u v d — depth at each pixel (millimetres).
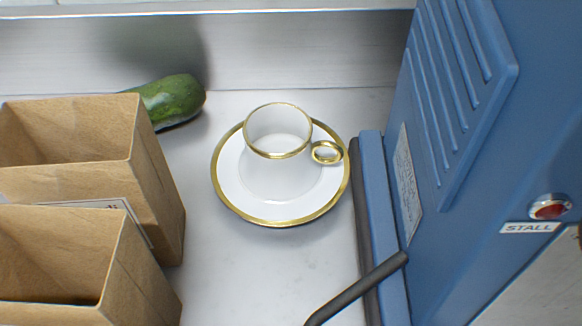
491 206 189
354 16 428
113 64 472
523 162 162
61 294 352
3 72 478
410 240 316
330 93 500
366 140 405
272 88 503
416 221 299
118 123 320
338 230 407
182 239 398
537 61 152
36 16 424
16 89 498
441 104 227
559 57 139
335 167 422
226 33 442
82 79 488
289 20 431
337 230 407
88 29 436
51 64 470
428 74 253
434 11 240
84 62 469
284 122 414
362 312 366
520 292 244
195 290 379
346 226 409
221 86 499
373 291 341
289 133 434
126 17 425
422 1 261
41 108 303
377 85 501
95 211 252
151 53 461
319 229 408
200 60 469
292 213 396
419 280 299
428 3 246
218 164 424
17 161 307
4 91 500
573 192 167
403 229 339
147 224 329
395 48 459
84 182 282
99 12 425
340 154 392
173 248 365
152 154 318
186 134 471
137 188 291
